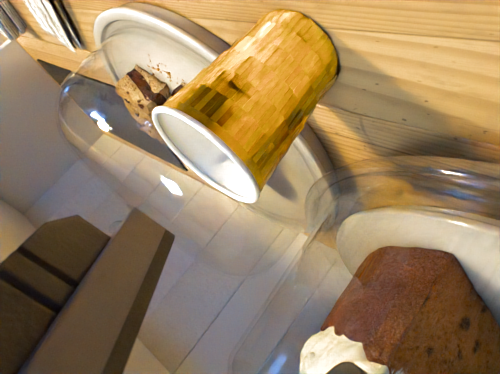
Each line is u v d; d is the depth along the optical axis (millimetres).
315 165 337
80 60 612
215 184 270
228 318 541
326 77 243
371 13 207
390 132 273
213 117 206
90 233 51
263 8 257
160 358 547
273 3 248
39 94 844
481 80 197
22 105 829
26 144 857
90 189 849
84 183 872
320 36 237
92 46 526
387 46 217
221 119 207
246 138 210
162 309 593
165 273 631
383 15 204
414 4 188
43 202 894
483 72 193
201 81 222
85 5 436
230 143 206
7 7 607
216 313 553
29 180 884
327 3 221
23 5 579
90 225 52
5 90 800
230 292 563
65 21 490
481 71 193
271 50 226
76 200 847
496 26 172
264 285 548
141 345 553
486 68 190
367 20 212
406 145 273
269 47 227
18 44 791
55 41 618
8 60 788
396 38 210
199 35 316
